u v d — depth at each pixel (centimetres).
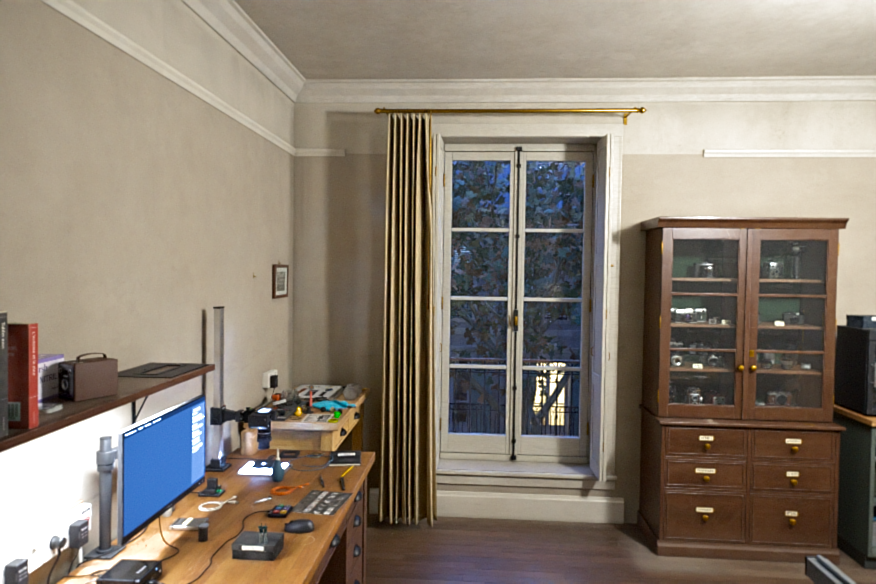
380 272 425.1
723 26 315.0
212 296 299.0
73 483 198.5
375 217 424.1
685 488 371.5
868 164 403.1
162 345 252.4
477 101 415.8
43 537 178.2
